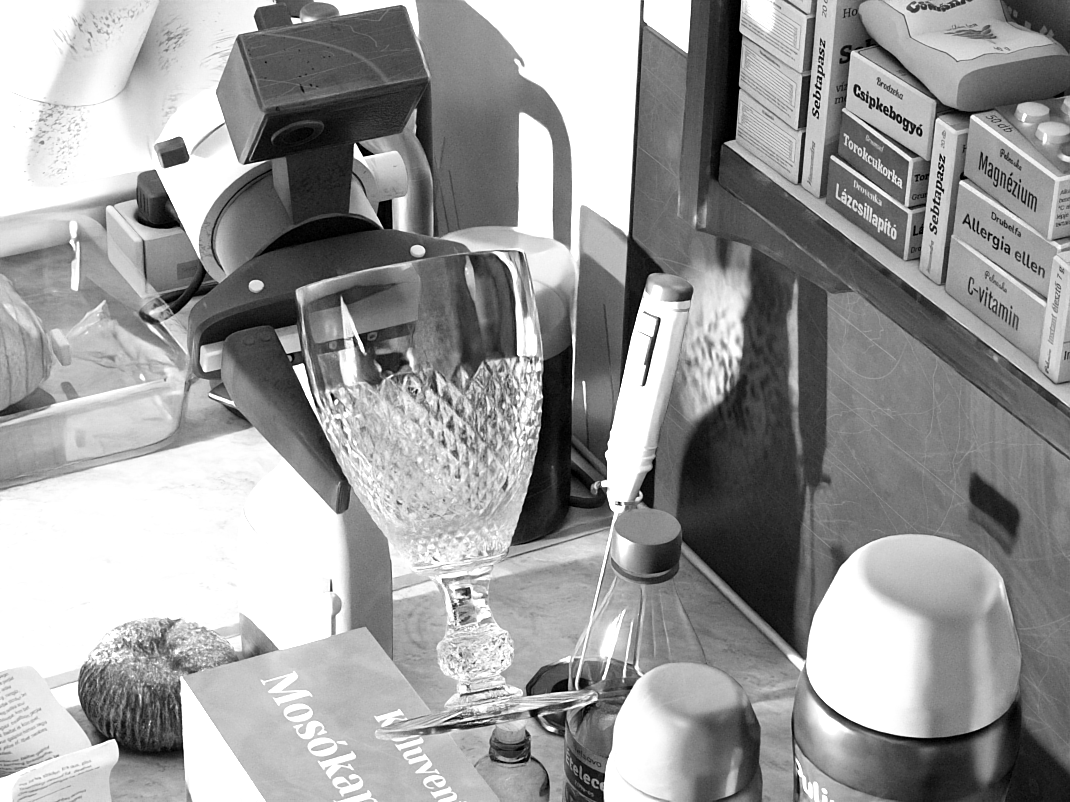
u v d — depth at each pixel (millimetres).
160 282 1936
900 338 1443
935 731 1206
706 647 1617
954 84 1021
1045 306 999
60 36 1108
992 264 1023
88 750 1442
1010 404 1018
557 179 1735
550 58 1706
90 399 1825
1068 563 1360
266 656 1425
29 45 1111
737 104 1151
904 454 1465
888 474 1483
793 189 1120
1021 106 1016
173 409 1817
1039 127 1003
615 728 1278
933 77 1031
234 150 1072
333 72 1044
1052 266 987
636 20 1604
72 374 1850
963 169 1035
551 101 1718
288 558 1507
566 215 1735
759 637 1627
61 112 1133
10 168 1148
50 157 1148
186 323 1908
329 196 1099
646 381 1484
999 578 1221
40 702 1486
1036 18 1071
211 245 1133
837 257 1096
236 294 1084
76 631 1616
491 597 1653
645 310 1478
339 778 1346
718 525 1657
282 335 1093
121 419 1806
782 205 1123
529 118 1749
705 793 1260
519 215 1792
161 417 1809
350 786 1341
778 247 1198
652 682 1273
